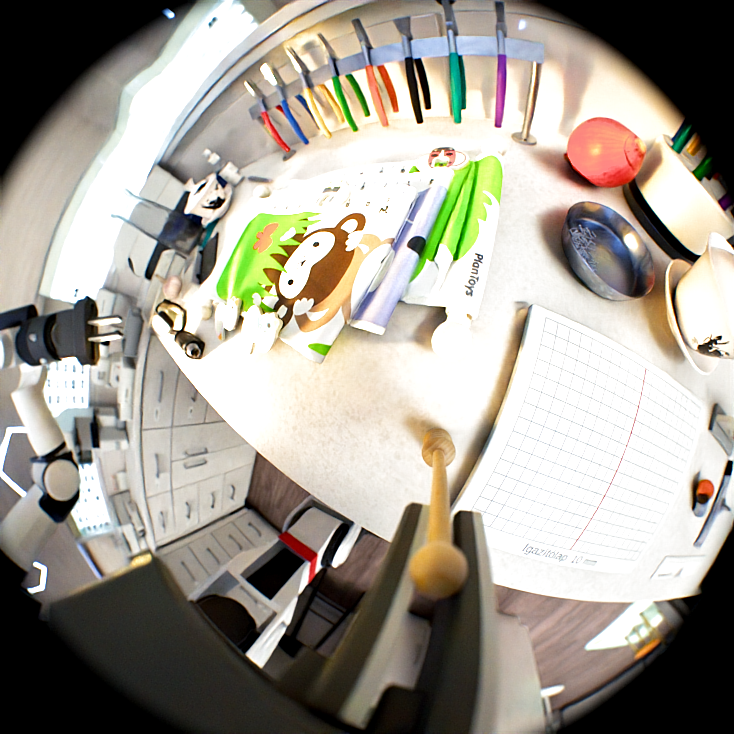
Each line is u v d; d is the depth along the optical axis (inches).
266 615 22.49
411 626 27.13
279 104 5.37
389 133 6.39
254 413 7.52
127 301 23.48
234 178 10.69
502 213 4.52
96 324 6.57
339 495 5.86
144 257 13.89
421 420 5.17
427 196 4.61
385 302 4.87
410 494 5.07
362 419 5.79
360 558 39.95
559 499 3.14
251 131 8.12
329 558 14.75
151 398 22.13
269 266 7.43
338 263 6.00
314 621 32.85
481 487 4.00
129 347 18.12
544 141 3.49
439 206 4.53
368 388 5.80
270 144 9.63
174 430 27.11
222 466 40.24
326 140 8.09
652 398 2.16
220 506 41.90
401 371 5.48
